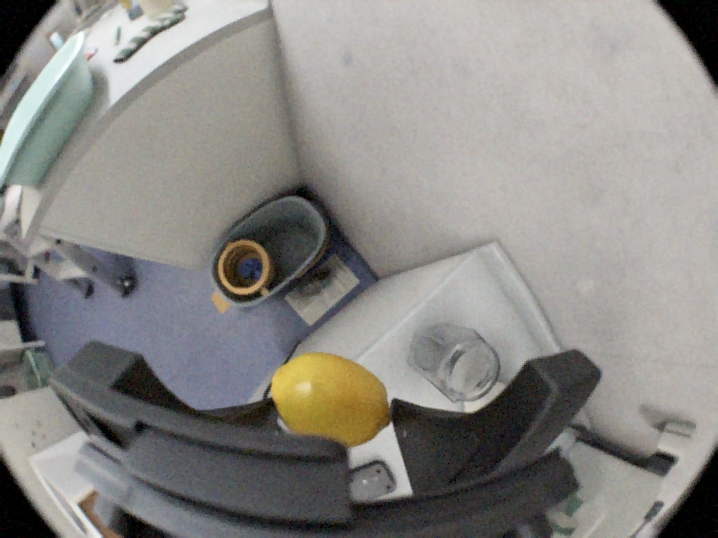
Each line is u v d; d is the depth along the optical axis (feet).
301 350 2.564
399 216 1.601
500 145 0.621
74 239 0.921
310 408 0.325
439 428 0.234
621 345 0.555
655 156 0.211
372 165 1.396
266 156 2.111
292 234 3.574
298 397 0.334
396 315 1.142
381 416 0.360
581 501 0.464
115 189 1.027
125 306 3.118
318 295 3.536
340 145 1.528
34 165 0.391
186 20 0.699
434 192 1.101
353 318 1.997
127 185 1.099
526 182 0.632
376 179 1.488
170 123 1.034
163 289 3.259
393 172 1.269
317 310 3.512
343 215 2.733
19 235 1.106
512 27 0.300
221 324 3.331
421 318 0.998
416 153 0.997
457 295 1.026
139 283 3.203
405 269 2.268
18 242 1.093
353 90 0.975
